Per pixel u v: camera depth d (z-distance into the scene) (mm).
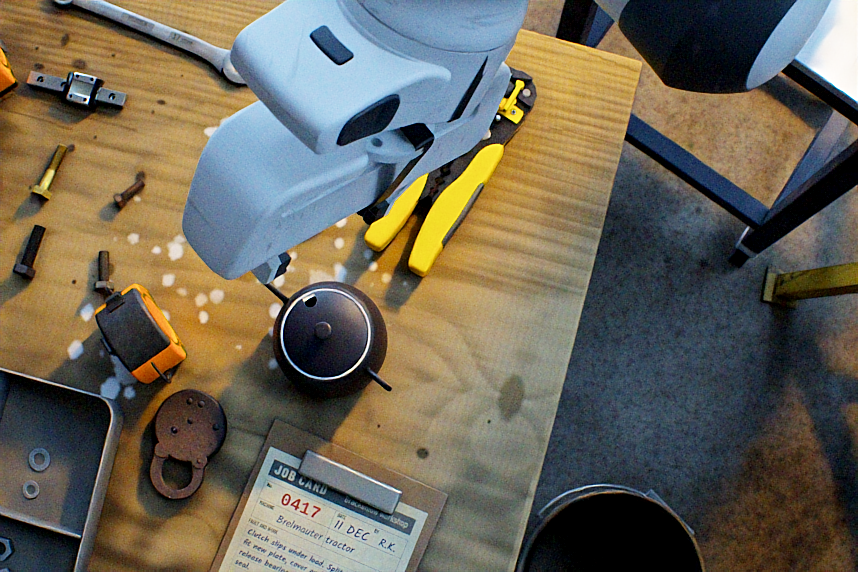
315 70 461
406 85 468
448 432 955
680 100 1891
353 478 935
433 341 968
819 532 1768
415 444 954
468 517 943
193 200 519
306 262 980
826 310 1829
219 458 952
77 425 952
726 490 1780
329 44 466
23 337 969
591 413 1802
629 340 1822
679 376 1812
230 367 965
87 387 962
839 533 1767
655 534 1660
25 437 950
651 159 1873
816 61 1149
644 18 467
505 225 985
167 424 943
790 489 1780
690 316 1828
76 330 970
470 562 937
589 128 1000
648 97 1892
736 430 1797
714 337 1822
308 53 464
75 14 1021
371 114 470
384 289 976
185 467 950
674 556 1614
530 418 957
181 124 1002
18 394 957
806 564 1759
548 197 990
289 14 472
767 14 442
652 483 1783
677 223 1855
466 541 940
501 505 945
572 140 998
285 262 598
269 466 946
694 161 1660
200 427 943
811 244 1848
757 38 448
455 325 971
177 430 942
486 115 623
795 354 1817
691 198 1862
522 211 988
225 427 946
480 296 975
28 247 970
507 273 978
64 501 941
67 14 1021
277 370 964
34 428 952
